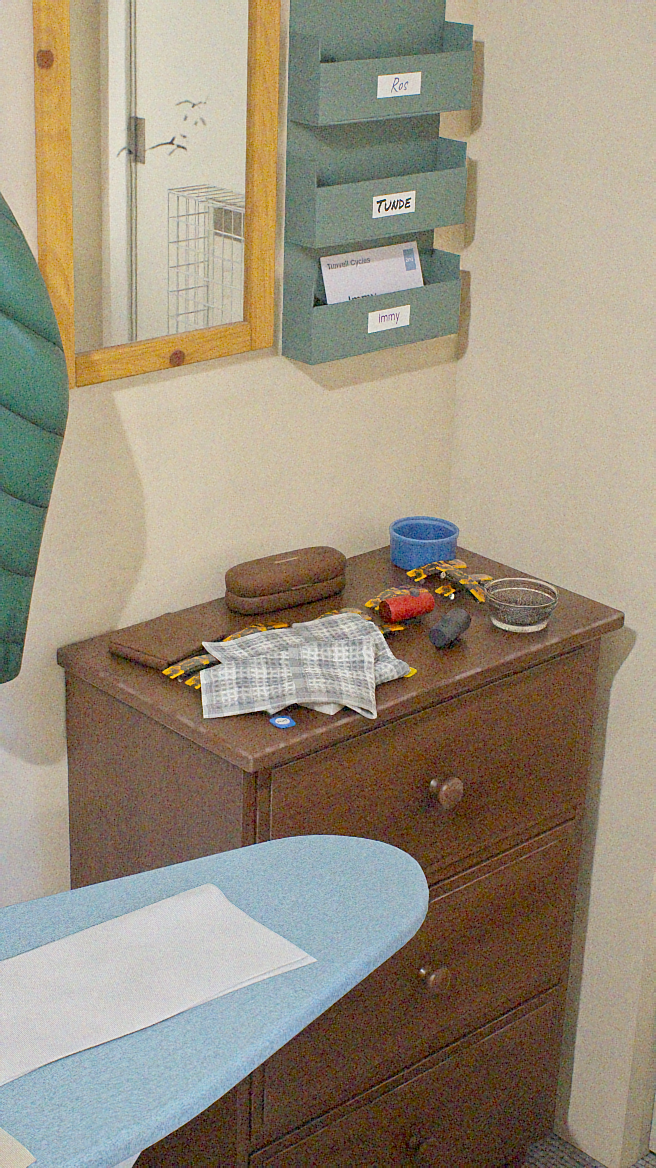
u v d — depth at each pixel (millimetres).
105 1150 1396
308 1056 2214
